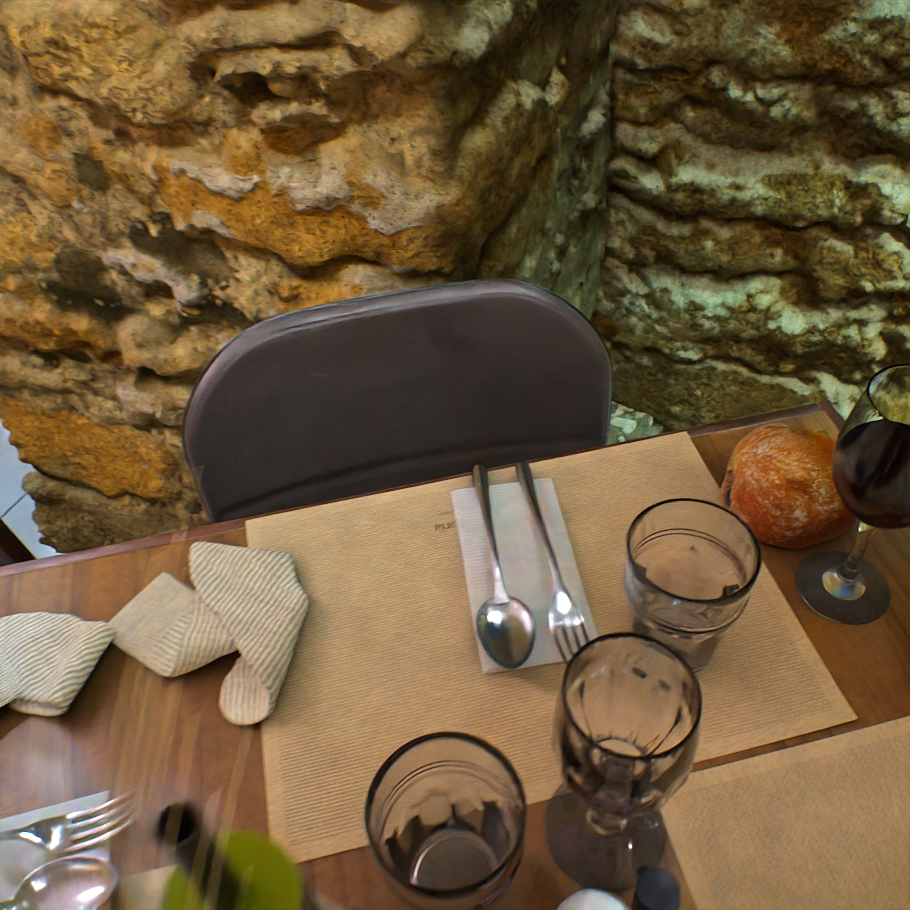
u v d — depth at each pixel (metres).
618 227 1.453
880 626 0.611
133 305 1.104
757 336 1.475
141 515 1.424
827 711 0.568
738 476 0.663
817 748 0.552
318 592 0.650
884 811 0.523
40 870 0.509
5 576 0.673
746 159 1.321
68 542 1.535
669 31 1.206
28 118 0.945
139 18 0.821
